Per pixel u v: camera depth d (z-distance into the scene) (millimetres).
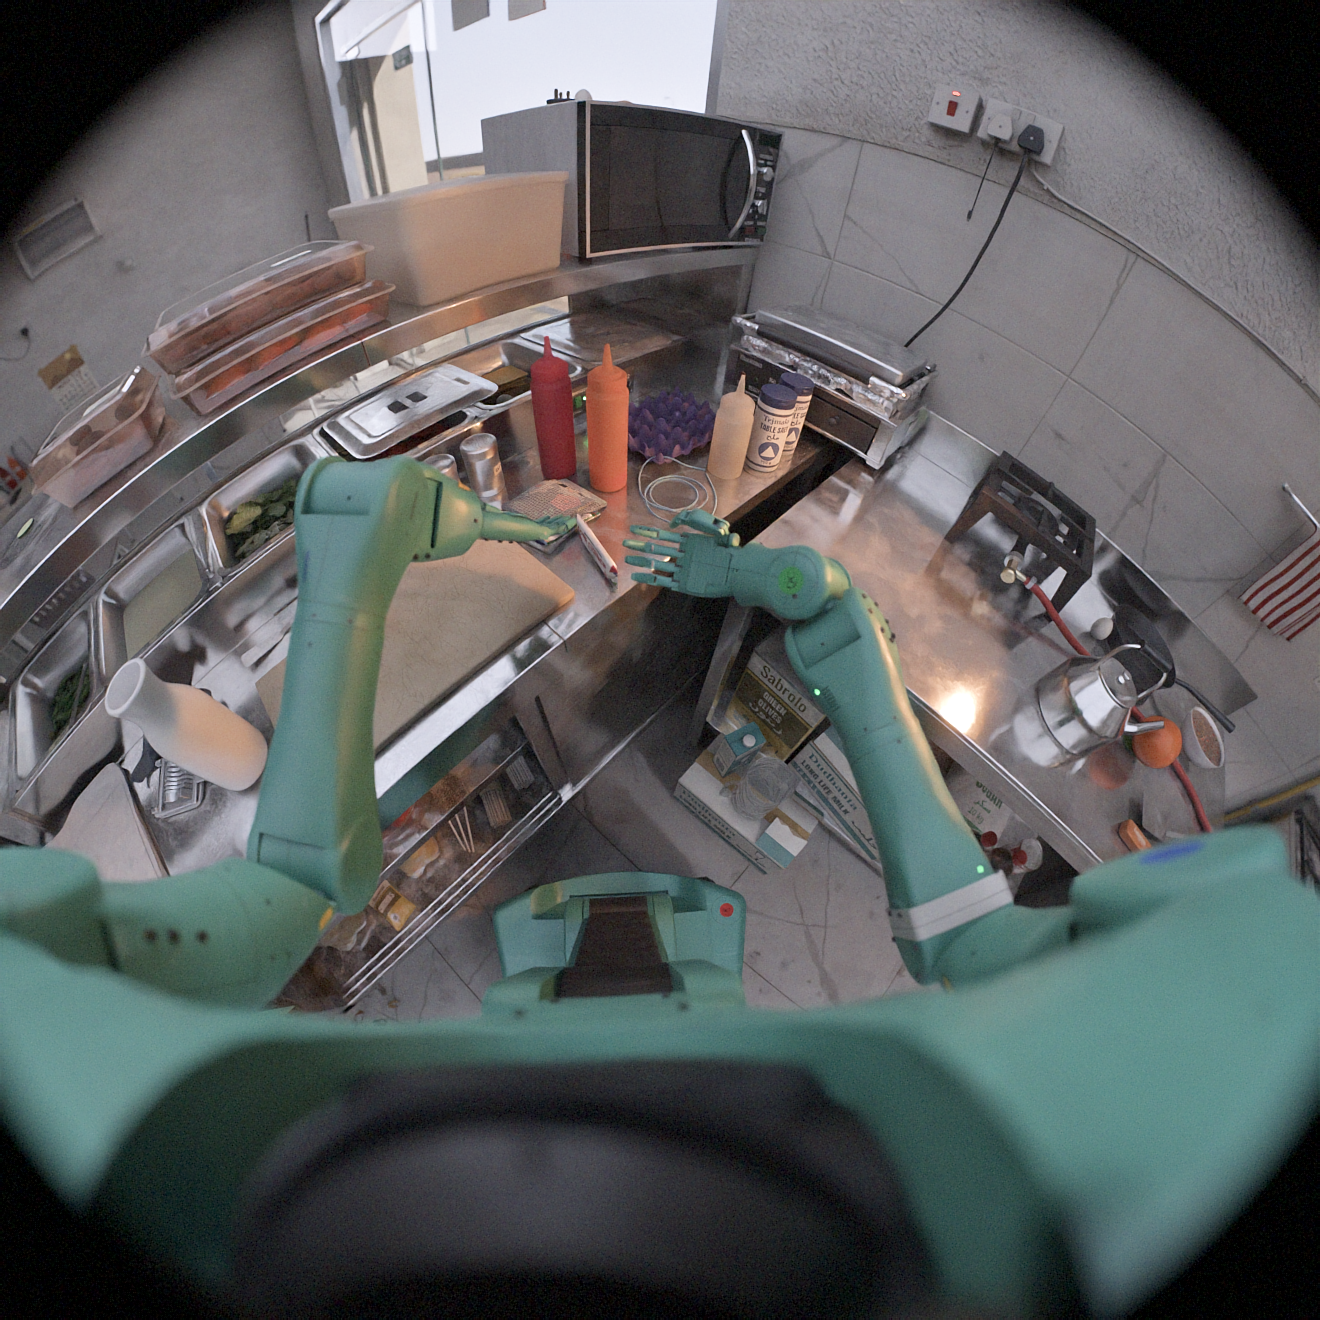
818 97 501
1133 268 387
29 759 366
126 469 339
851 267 781
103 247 852
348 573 301
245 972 158
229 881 187
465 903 1186
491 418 750
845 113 504
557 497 765
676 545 751
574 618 665
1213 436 450
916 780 359
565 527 578
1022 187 424
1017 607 750
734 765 1150
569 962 519
